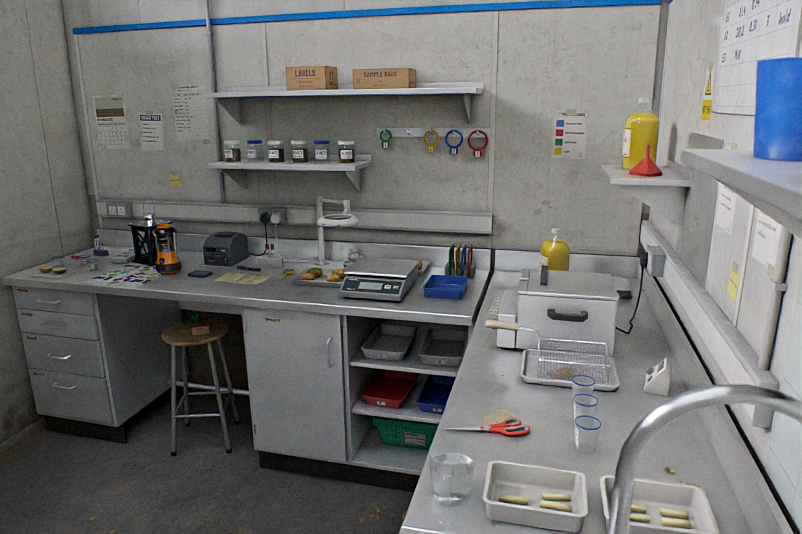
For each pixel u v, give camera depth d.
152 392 3.176
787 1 1.115
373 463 2.581
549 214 2.735
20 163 2.930
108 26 3.061
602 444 1.383
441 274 2.777
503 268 2.825
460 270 2.715
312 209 3.000
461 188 2.810
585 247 2.731
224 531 2.361
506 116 2.670
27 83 2.937
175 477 2.710
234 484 2.660
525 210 2.759
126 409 2.977
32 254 3.035
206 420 3.208
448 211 2.842
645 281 2.436
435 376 2.783
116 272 2.861
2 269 2.864
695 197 1.801
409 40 2.693
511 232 2.803
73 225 3.296
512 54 2.595
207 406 3.358
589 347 1.839
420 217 2.862
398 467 2.551
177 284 2.662
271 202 3.089
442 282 2.614
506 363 1.824
